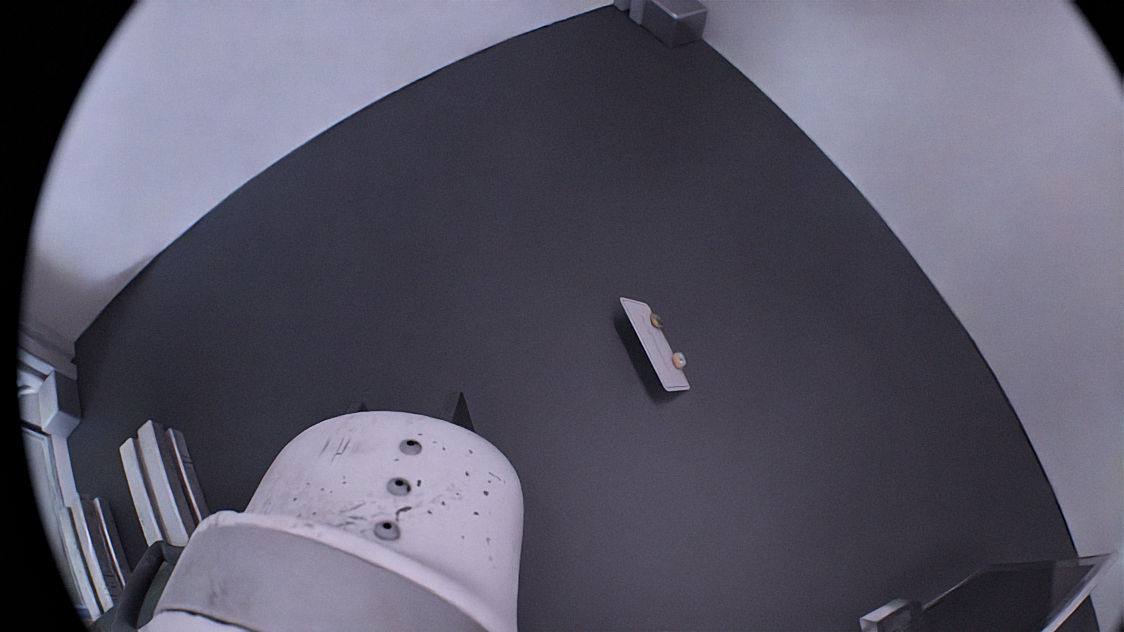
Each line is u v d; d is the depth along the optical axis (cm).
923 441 29.9
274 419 28.1
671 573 27.0
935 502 28.7
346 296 30.8
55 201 18.5
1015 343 28.5
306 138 34.2
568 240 32.7
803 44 31.4
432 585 7.8
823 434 29.8
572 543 27.2
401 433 11.5
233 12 20.6
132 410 27.1
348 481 9.9
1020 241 24.5
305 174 33.5
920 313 32.8
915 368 31.5
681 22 36.5
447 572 8.6
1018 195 23.0
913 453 29.7
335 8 26.0
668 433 29.4
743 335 31.4
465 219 32.8
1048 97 17.3
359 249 31.8
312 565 6.7
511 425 29.0
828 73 31.3
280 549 6.8
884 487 28.9
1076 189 18.6
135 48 16.6
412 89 36.4
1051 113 17.7
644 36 39.4
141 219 27.1
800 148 36.4
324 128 34.7
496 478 11.9
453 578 8.4
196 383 28.2
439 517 9.9
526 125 35.5
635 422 29.4
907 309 32.8
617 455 28.8
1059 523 28.3
